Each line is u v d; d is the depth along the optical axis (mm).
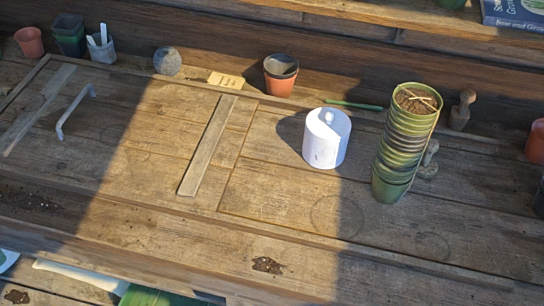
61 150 1168
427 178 1176
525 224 1096
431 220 1094
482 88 1253
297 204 1111
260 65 1375
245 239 1044
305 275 992
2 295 1731
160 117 1255
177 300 1639
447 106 1319
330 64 1315
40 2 1407
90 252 1105
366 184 1157
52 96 1278
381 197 1102
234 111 1280
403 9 1014
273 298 1047
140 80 1351
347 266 1009
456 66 1227
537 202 1096
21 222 1053
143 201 1071
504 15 970
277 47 1318
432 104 930
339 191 1140
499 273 1011
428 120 914
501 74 1212
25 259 1828
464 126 1301
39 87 1317
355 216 1094
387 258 997
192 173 1116
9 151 1153
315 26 1283
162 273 1092
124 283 1736
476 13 1014
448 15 1005
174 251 1018
